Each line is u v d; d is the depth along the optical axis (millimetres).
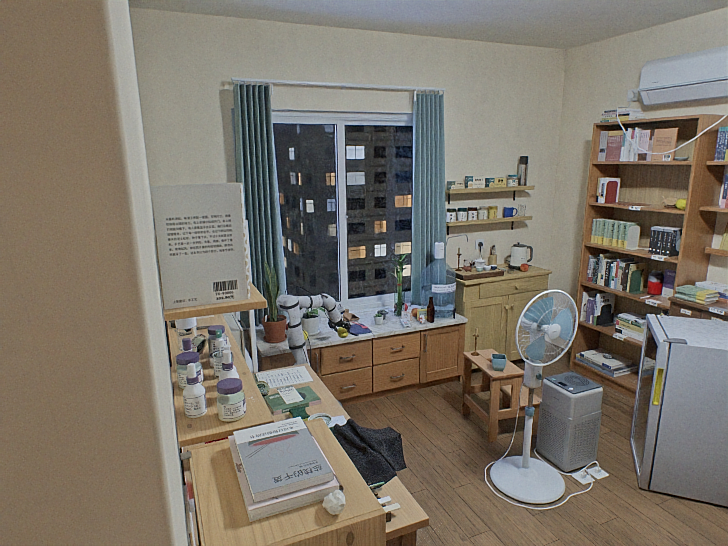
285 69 3282
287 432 1002
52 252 161
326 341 3306
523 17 3175
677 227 3322
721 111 3097
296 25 3249
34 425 171
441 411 3452
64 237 162
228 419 1148
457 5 2904
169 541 201
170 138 3095
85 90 155
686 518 2411
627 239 3554
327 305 2816
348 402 3554
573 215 4278
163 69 2997
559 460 2784
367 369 3499
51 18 148
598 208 3819
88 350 172
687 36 3239
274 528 799
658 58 3434
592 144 3665
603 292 4049
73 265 165
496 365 2999
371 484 1511
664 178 3478
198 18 3012
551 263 4578
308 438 980
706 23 3123
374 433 1822
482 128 3996
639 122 3329
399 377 3626
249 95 3101
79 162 159
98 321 171
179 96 3064
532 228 4436
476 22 3279
